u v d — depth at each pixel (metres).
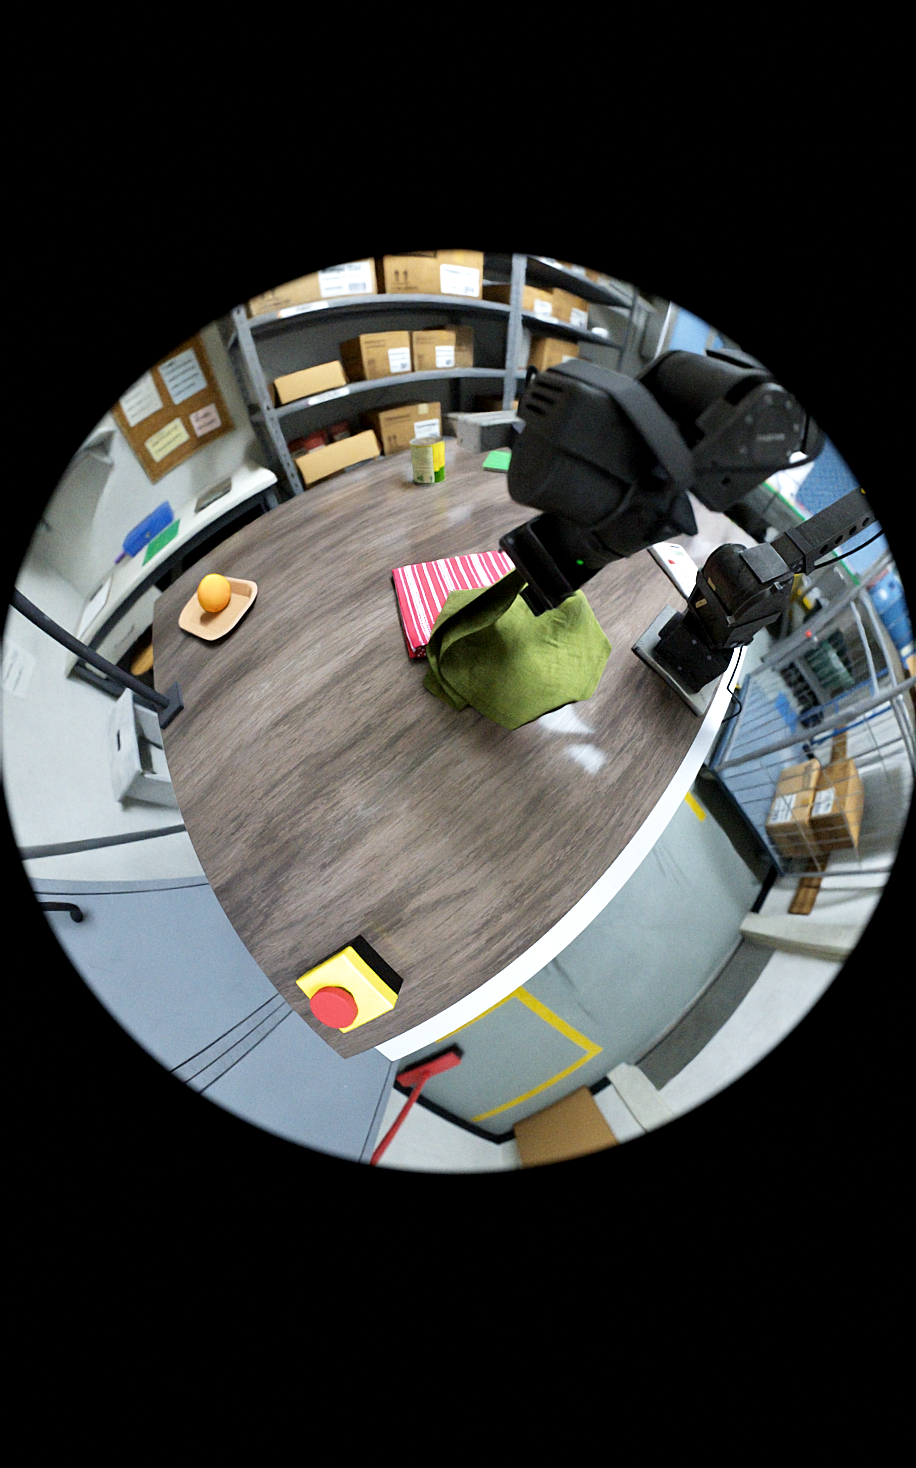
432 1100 0.456
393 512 0.471
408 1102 0.308
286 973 0.197
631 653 0.345
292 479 0.759
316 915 0.229
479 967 0.213
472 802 0.278
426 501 0.485
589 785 0.282
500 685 0.320
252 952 0.202
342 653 0.344
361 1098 0.179
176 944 0.206
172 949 0.192
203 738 0.300
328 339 0.479
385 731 0.305
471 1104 0.445
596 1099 0.360
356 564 0.410
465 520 0.454
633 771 0.286
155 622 0.397
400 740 0.302
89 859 0.278
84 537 0.377
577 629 0.344
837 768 0.466
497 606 0.302
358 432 0.866
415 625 0.339
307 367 0.565
